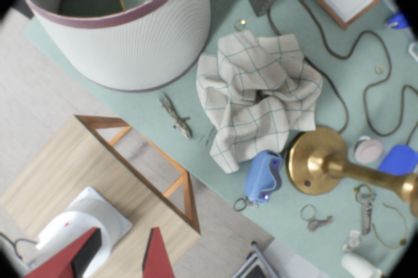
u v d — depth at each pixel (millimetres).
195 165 359
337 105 384
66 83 1019
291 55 359
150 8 174
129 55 228
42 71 998
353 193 403
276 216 384
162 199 444
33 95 1001
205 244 1166
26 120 1004
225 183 367
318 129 364
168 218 440
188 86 348
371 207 397
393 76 399
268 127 360
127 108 339
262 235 1205
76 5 316
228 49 330
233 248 1189
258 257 1123
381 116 400
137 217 432
